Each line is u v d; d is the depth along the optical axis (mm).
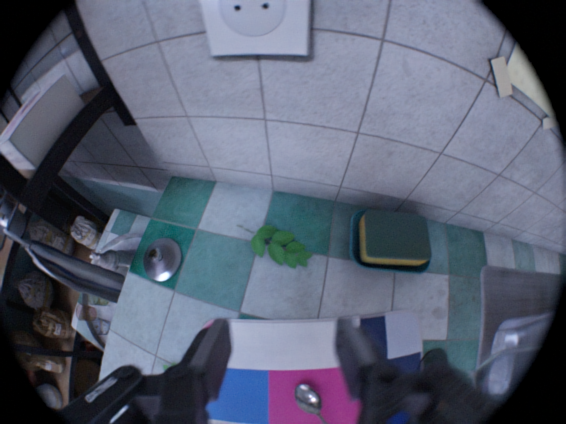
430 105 150
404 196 273
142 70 178
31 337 429
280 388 212
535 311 188
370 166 243
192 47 153
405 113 167
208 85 191
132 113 241
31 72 156
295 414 194
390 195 280
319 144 235
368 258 249
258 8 110
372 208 320
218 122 237
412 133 183
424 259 232
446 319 231
